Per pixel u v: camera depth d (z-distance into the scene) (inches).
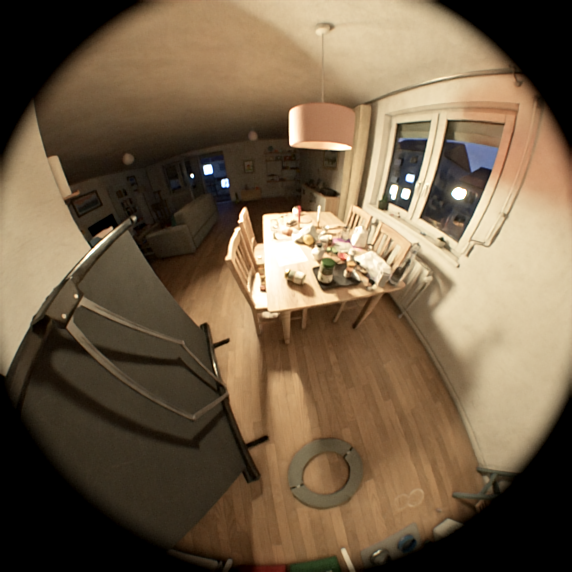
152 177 154.05
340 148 33.13
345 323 54.49
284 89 39.47
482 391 14.88
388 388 33.72
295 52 16.83
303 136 24.57
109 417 4.58
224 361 43.20
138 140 51.72
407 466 13.67
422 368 35.84
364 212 53.32
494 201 14.88
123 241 17.22
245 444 23.09
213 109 50.18
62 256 10.57
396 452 18.07
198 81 23.76
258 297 43.37
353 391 35.06
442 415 21.30
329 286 31.06
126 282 16.28
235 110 57.73
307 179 172.18
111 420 4.56
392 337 47.56
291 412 31.71
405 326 50.36
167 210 196.17
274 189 214.44
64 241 10.85
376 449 20.41
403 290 50.35
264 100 49.66
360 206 79.27
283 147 169.15
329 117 20.26
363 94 36.09
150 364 14.97
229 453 17.26
